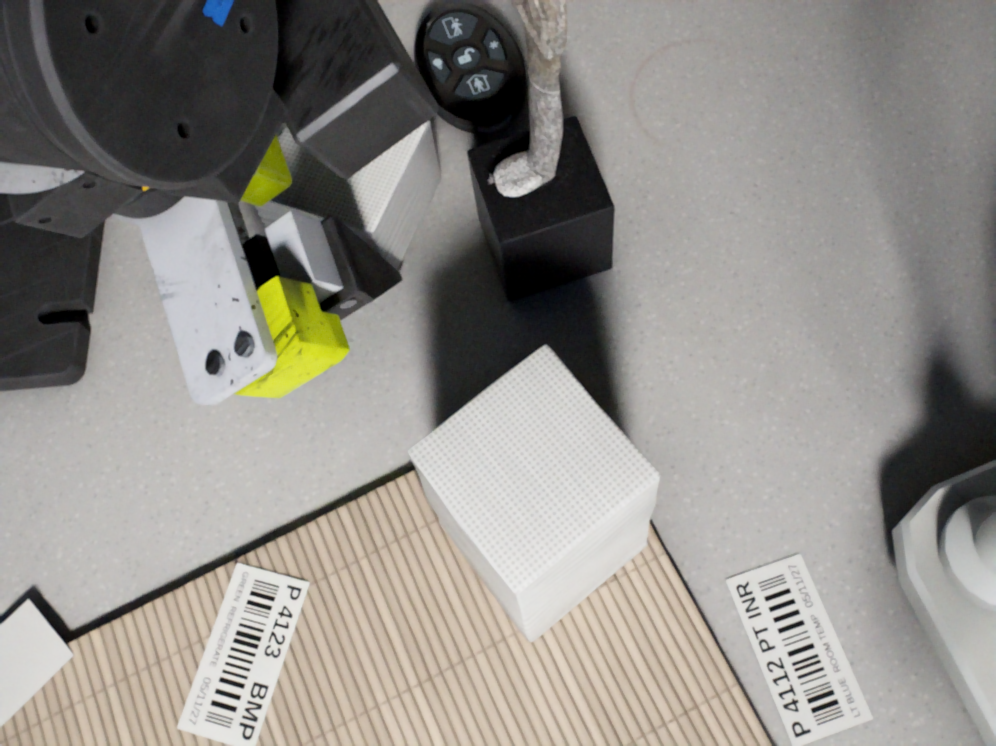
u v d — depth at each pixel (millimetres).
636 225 375
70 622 330
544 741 300
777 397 344
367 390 356
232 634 319
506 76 392
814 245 366
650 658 308
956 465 329
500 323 363
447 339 362
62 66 164
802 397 343
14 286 373
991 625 289
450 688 308
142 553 337
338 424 351
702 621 311
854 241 366
